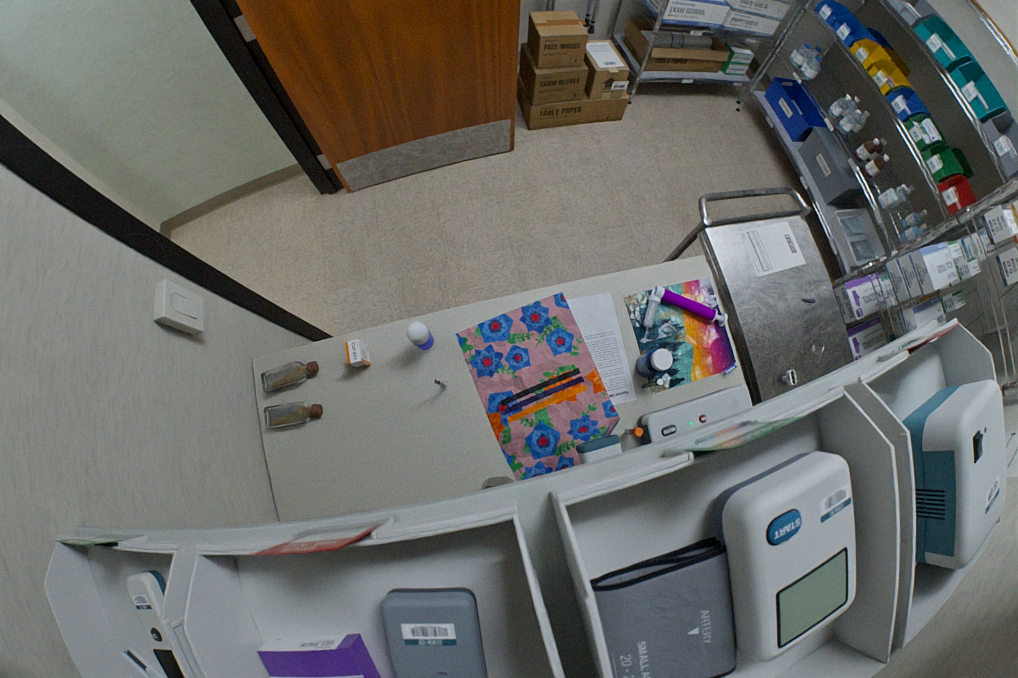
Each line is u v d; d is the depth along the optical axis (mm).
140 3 580
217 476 576
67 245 296
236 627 202
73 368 298
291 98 1167
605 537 254
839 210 1636
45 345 250
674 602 221
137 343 442
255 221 1846
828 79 1503
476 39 1191
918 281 690
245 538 247
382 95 1332
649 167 1956
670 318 835
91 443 306
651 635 216
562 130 1992
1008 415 349
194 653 149
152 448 429
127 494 347
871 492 207
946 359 279
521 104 1972
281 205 1867
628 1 1702
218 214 1857
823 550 198
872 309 965
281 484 738
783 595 192
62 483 235
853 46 1043
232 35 819
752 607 197
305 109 1249
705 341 826
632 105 2057
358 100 1313
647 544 253
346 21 946
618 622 220
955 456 183
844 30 1038
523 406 788
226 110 1281
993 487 163
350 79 1196
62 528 210
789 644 182
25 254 215
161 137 1210
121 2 517
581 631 241
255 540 239
